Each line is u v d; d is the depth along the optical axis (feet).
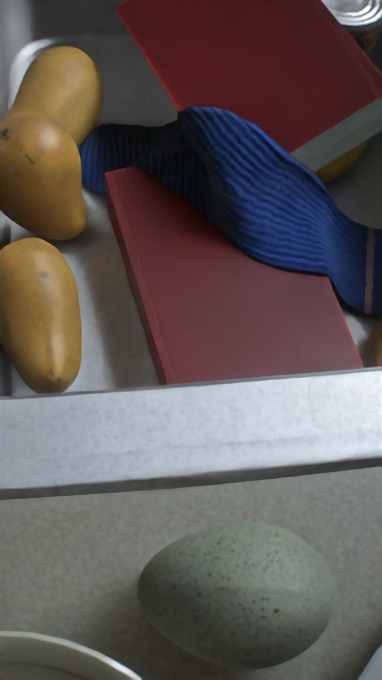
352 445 1.114
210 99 1.677
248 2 1.691
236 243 1.705
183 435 1.117
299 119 1.591
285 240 1.696
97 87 1.884
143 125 2.027
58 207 1.712
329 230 1.818
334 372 1.171
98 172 1.947
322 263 1.694
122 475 1.086
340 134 1.605
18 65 2.100
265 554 0.883
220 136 1.589
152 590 0.910
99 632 1.011
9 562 1.043
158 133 1.968
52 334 1.570
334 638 1.017
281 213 1.707
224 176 1.606
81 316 1.802
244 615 0.848
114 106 2.050
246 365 1.611
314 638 0.887
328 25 1.607
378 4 1.821
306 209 1.752
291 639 0.860
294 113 1.597
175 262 1.699
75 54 1.848
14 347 1.585
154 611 0.906
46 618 1.015
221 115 1.581
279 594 0.855
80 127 1.870
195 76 1.703
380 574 1.053
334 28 1.601
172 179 1.763
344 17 1.792
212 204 1.723
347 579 1.050
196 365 1.607
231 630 0.852
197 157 1.791
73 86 1.824
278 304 1.668
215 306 1.661
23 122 1.589
